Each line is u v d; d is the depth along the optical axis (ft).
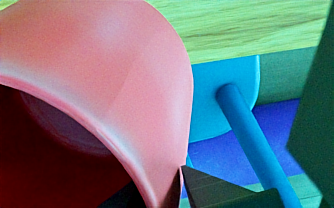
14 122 1.169
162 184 0.850
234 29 1.407
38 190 1.138
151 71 0.946
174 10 1.369
